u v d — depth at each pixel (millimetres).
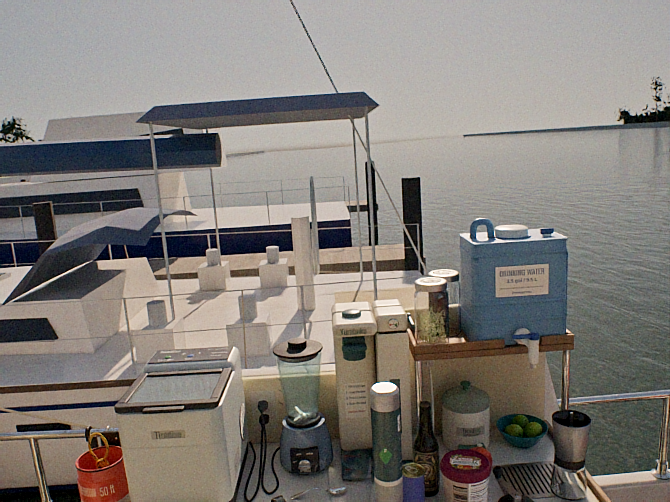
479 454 1267
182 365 1398
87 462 1593
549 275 1337
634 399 1657
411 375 1560
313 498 1327
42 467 1688
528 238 1347
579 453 1219
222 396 1262
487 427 1464
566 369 1376
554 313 1356
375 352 1463
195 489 1235
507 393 1574
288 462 1426
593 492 1269
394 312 1372
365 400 1456
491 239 1365
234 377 1393
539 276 1335
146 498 1238
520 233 1357
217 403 1207
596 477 1738
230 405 1319
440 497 1298
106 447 1546
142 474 1227
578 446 1213
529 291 1342
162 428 1206
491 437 1544
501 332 1363
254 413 1572
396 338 1362
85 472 1494
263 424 1484
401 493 1169
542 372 1563
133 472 1226
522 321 1358
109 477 1510
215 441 1217
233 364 1411
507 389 1572
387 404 1115
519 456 1441
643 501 1700
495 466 1310
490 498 1280
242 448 1432
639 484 1693
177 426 1205
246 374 1619
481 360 1554
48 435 1657
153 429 1206
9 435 1659
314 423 1431
